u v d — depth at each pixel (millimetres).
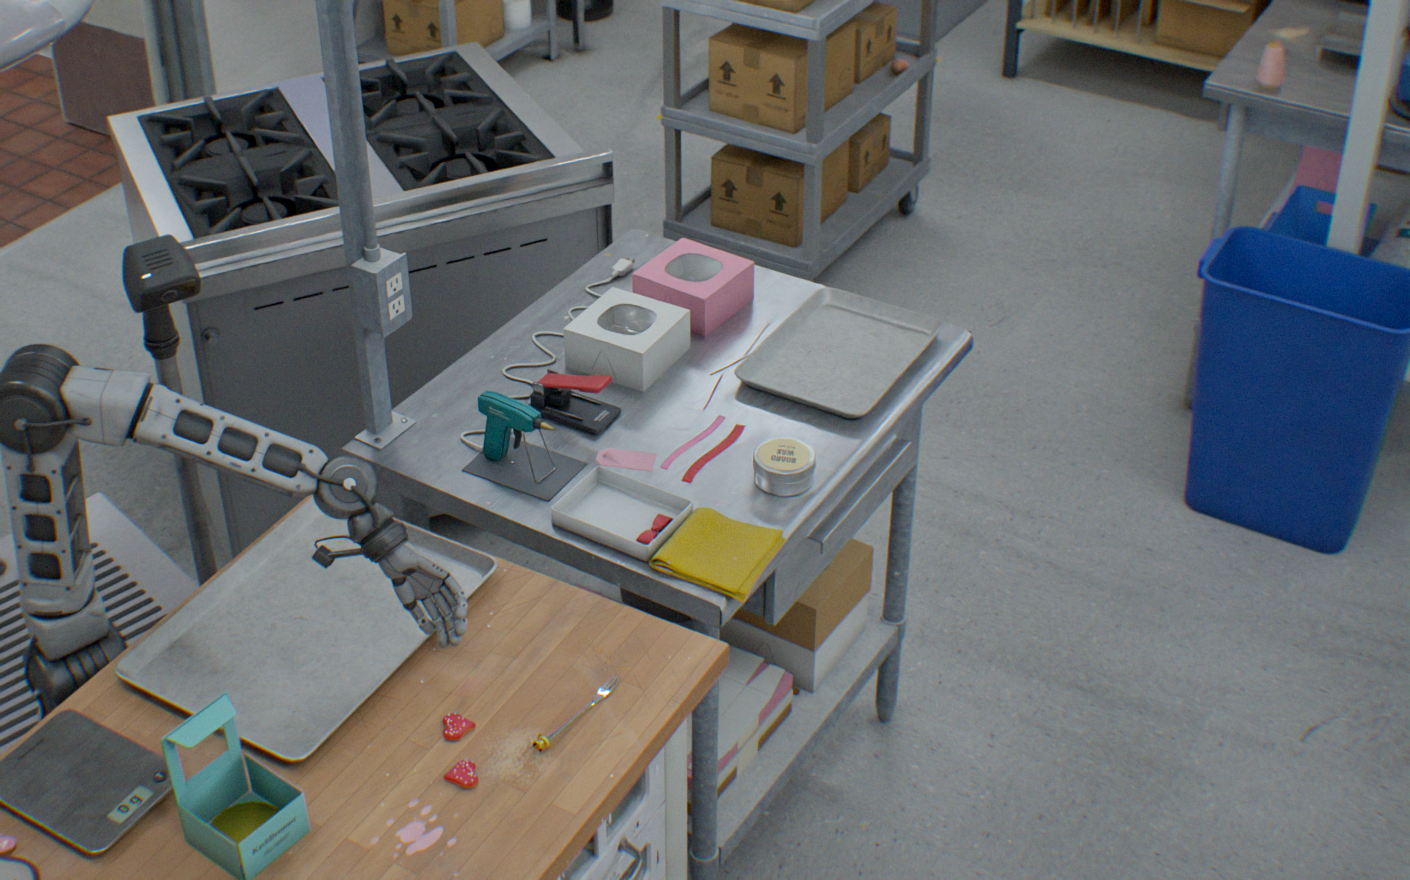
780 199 4689
